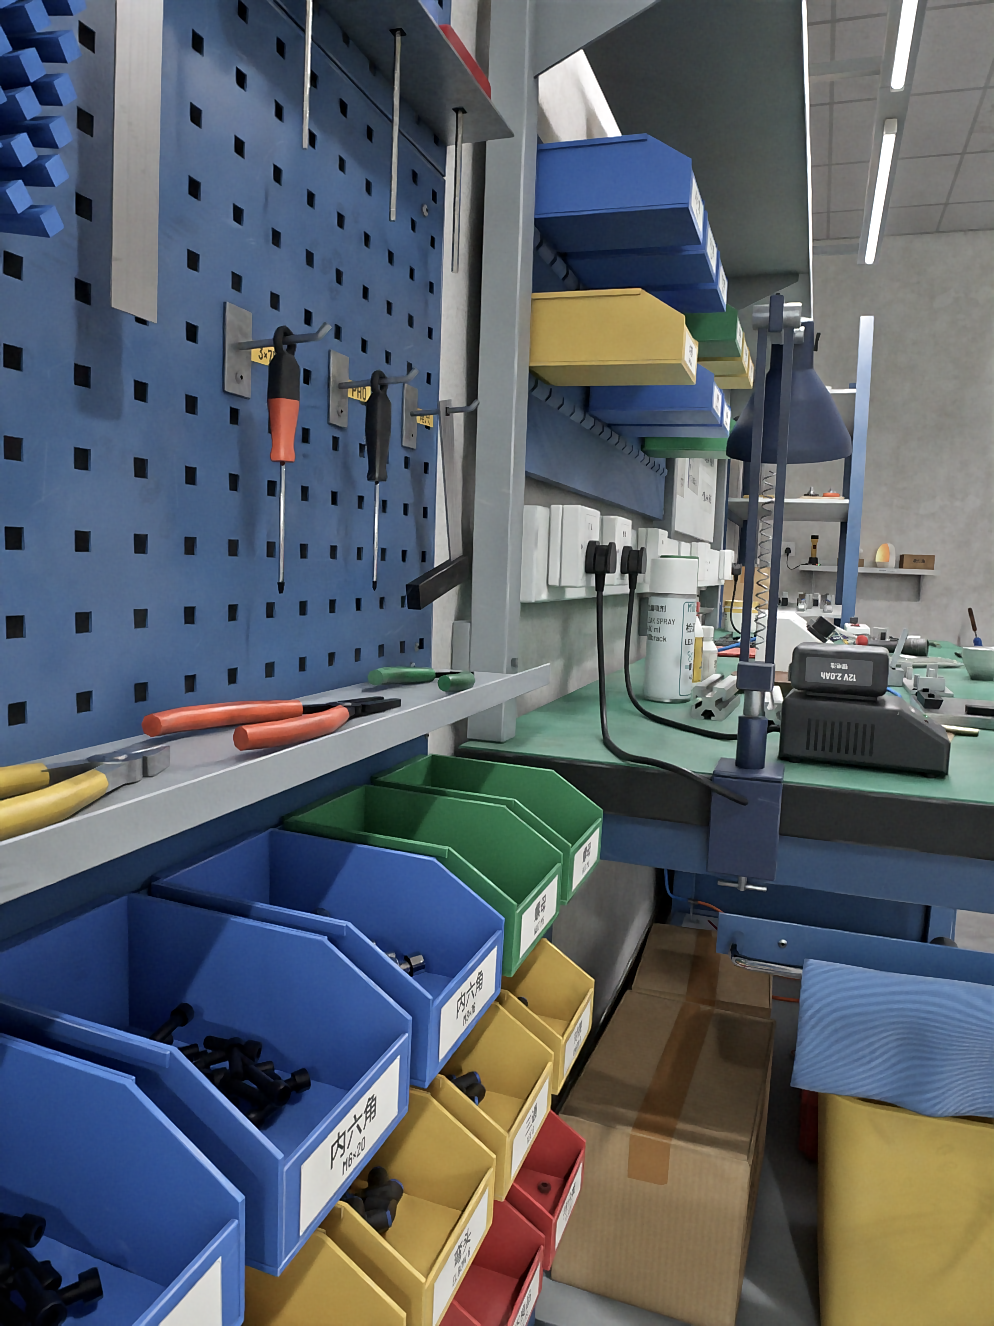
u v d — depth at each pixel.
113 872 0.438
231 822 0.528
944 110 3.699
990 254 4.967
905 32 1.389
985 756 0.895
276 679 0.564
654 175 0.850
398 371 0.694
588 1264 1.018
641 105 1.091
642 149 0.851
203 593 0.490
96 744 0.422
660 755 0.850
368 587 0.672
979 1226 0.857
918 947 0.765
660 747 0.889
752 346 2.257
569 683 1.338
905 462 5.214
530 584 0.897
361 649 0.668
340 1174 0.332
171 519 0.462
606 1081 1.088
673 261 0.996
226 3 0.469
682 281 1.064
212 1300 0.258
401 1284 0.425
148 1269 0.285
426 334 0.737
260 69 0.502
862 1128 0.878
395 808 0.657
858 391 2.683
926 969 0.765
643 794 0.805
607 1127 0.996
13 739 0.376
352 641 0.654
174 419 0.458
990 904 0.755
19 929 0.385
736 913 2.216
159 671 0.461
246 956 0.411
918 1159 0.865
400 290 0.688
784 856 0.811
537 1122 0.603
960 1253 0.867
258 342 0.494
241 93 0.488
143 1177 0.282
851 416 3.090
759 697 0.775
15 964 0.371
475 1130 0.543
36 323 0.372
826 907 2.141
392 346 0.682
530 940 0.556
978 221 4.853
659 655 1.185
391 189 0.589
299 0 0.532
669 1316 0.986
